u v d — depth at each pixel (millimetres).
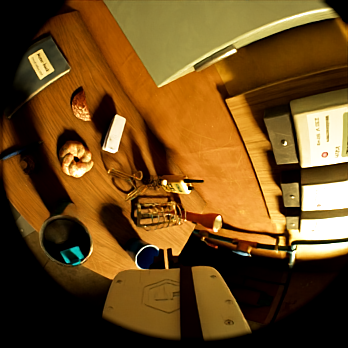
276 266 1075
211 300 62
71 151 265
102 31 294
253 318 739
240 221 633
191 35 113
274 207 420
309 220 300
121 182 377
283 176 299
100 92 355
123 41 297
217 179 490
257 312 791
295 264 828
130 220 373
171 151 510
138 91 395
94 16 262
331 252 472
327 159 185
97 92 347
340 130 147
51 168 234
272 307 764
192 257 1533
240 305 964
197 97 322
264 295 894
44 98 225
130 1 103
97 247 276
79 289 524
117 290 64
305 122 176
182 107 361
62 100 266
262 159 326
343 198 202
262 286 1064
